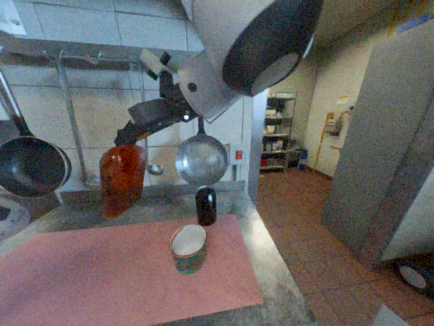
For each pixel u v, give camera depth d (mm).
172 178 569
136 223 421
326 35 2360
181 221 429
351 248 1258
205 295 249
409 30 848
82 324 213
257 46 88
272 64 104
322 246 1305
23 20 356
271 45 88
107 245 346
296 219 1655
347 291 965
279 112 2783
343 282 1017
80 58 398
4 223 175
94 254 323
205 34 102
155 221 429
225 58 99
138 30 397
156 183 565
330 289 977
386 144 980
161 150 523
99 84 425
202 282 269
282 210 1817
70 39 382
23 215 194
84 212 468
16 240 360
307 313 228
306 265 1134
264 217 1686
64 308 231
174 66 439
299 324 216
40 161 400
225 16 84
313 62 2797
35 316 221
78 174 506
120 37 398
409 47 851
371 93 1055
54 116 436
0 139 433
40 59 386
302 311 230
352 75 2203
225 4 81
